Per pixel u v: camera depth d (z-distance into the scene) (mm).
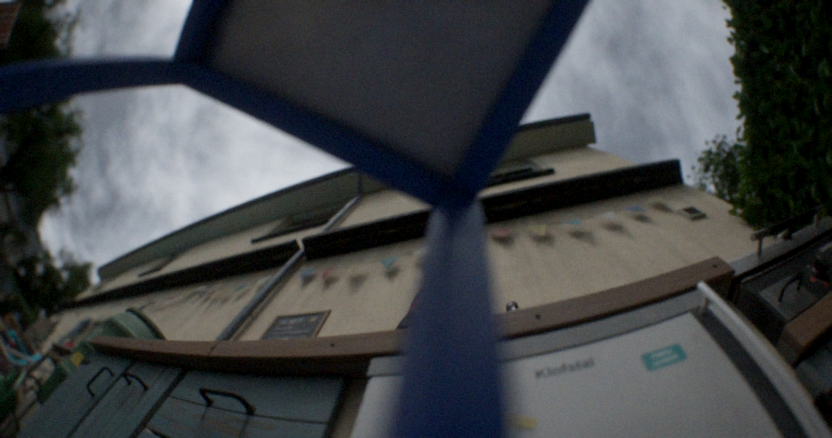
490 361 91
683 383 237
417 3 228
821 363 134
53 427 291
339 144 259
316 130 256
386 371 414
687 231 1526
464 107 264
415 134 278
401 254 2459
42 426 274
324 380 469
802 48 487
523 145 4694
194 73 238
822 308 175
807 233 357
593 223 2036
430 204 274
